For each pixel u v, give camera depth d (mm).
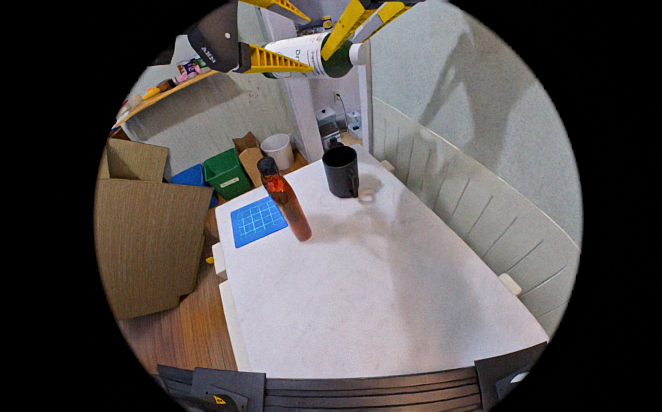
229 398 285
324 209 553
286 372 350
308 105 1573
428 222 488
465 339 340
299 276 454
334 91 1959
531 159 300
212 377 315
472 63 309
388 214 516
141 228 946
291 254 488
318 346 369
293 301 424
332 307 407
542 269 356
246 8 1195
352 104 2150
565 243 291
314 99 1931
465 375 279
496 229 431
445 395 268
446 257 433
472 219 486
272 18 1070
